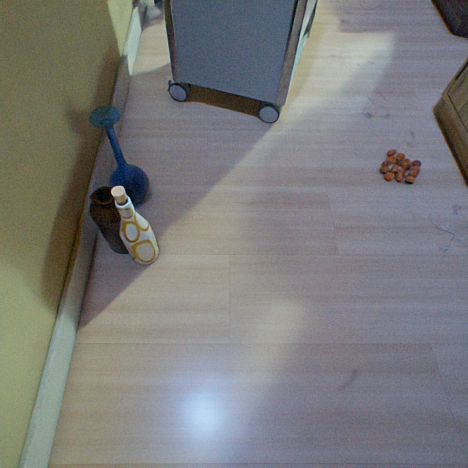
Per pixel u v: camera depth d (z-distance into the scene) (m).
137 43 1.357
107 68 1.038
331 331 0.806
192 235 0.932
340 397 0.735
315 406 0.726
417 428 0.708
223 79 1.059
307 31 1.237
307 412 0.720
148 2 1.544
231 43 0.947
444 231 0.950
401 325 0.816
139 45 1.375
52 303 0.706
